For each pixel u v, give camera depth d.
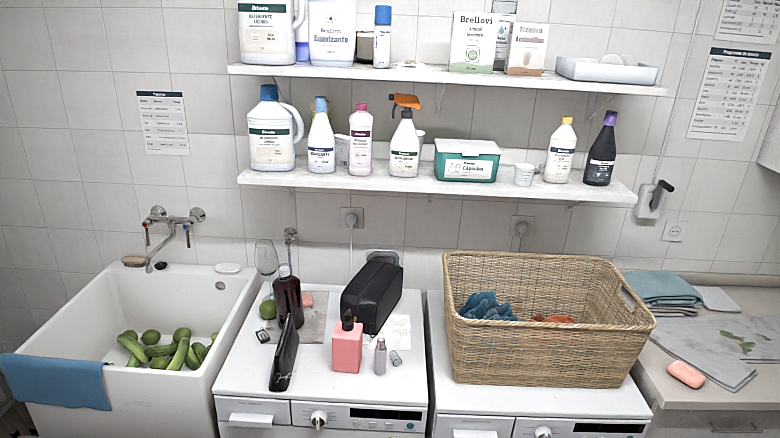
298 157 1.548
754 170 1.556
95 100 1.517
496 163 1.365
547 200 1.626
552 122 1.510
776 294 1.688
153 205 1.676
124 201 1.673
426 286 1.790
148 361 1.625
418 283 1.785
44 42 1.440
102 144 1.582
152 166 1.612
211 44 1.435
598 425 1.228
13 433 1.958
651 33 1.384
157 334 1.757
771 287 1.733
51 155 1.604
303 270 1.775
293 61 1.274
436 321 1.557
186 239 1.610
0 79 1.492
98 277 1.652
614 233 1.674
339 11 1.219
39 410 1.321
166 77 1.481
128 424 1.329
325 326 1.508
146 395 1.274
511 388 1.289
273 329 1.474
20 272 1.821
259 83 1.483
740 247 1.684
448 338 1.407
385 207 1.655
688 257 1.708
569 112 1.495
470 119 1.514
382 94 1.488
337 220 1.682
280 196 1.648
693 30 1.364
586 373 1.263
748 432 1.231
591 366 1.246
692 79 1.436
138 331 1.821
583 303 1.552
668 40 1.390
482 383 1.294
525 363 1.244
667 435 1.290
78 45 1.442
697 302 1.512
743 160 1.543
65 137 1.574
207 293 1.737
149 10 1.395
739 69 1.414
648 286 1.533
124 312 1.788
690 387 1.238
